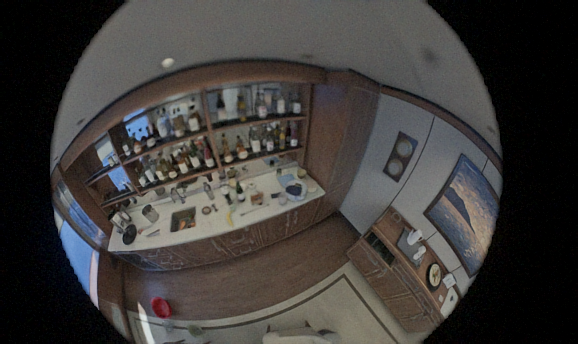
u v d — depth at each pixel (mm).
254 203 1214
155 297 604
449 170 401
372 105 955
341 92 822
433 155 559
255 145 1248
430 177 617
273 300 1050
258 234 1296
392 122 908
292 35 283
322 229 1900
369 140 1257
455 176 330
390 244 779
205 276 1222
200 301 891
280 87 1027
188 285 1038
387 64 309
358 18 102
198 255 1095
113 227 647
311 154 1463
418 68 168
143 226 847
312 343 355
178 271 1168
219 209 1174
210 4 74
